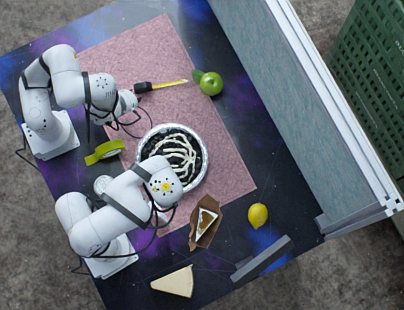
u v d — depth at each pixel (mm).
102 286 2129
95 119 2031
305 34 1513
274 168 2202
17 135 3030
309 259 2940
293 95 1846
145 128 2219
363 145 1468
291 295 2912
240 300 2906
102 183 2033
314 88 1495
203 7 2302
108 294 2125
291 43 1509
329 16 3145
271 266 2145
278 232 2165
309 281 2923
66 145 2168
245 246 2156
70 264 2928
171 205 1657
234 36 2178
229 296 2909
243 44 2113
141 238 2158
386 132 2698
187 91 2243
